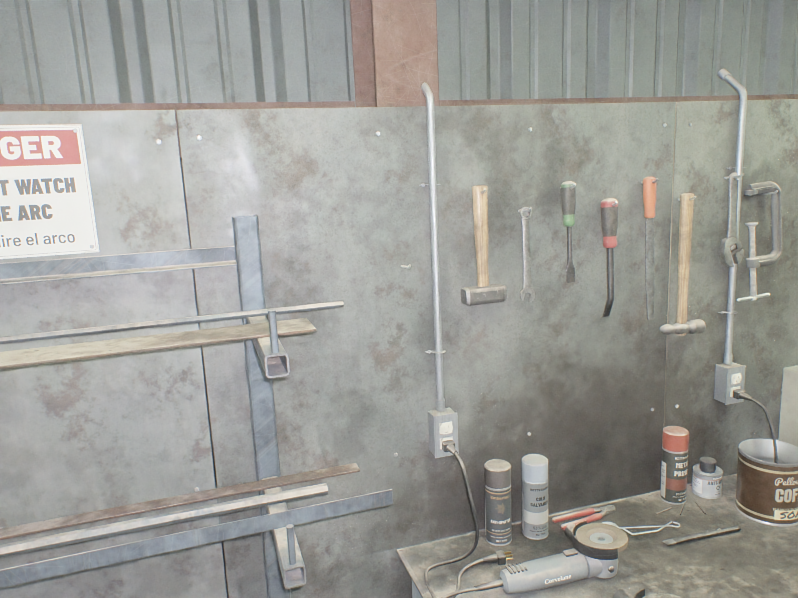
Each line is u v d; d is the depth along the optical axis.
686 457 1.786
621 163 1.664
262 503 1.327
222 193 1.377
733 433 1.943
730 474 1.968
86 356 1.076
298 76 1.593
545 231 1.631
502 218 1.588
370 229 1.490
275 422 1.445
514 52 1.754
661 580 1.488
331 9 1.589
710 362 1.869
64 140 1.268
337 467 1.479
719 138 1.744
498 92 1.793
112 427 1.390
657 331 1.792
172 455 1.440
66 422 1.360
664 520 1.730
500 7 1.747
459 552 1.626
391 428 1.594
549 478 1.765
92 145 1.286
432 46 1.478
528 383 1.693
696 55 1.935
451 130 1.509
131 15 1.488
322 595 1.614
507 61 1.764
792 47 2.031
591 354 1.738
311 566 1.592
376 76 1.451
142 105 1.494
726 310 1.854
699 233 1.778
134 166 1.316
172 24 1.492
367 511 1.613
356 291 1.505
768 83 2.053
